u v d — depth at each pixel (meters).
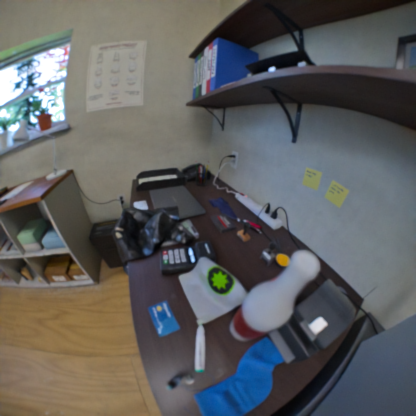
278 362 0.172
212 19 0.560
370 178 0.258
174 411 0.083
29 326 0.324
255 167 0.779
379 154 0.209
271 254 0.426
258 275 0.409
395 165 0.163
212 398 0.115
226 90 0.466
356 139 0.273
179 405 0.098
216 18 0.558
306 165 0.488
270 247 0.409
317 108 0.367
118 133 0.878
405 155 0.123
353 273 0.319
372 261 0.252
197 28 0.600
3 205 0.311
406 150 0.115
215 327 0.272
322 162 0.419
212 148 1.216
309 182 0.490
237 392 0.125
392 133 0.144
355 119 0.250
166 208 0.657
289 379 0.129
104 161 0.930
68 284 0.763
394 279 0.154
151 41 0.577
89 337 0.538
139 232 0.540
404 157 0.127
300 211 0.552
